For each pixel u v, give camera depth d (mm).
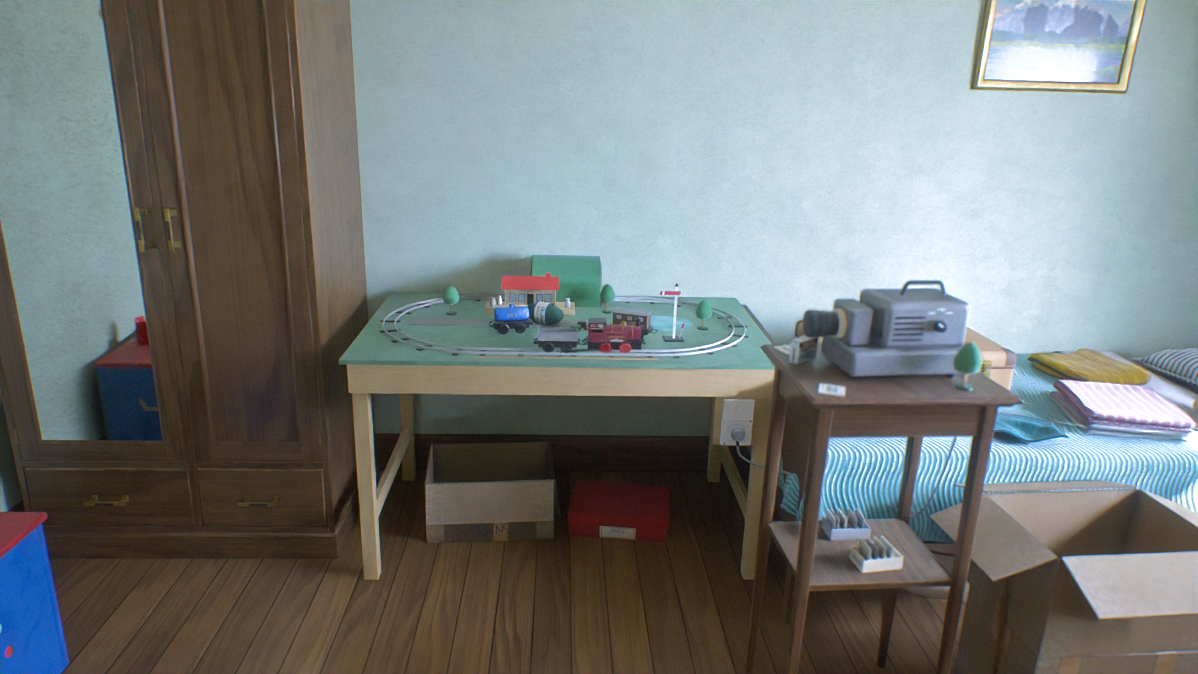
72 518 2571
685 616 2420
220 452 2529
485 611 2415
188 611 2377
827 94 2899
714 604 2479
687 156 2942
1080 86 2910
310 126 2312
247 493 2572
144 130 2237
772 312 3132
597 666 2205
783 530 2024
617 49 2824
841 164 2975
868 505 2276
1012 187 3027
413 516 2915
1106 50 2886
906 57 2873
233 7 2159
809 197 3006
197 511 2586
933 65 2885
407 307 2827
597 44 2816
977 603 2114
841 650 2296
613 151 2926
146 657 2190
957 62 2885
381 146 2887
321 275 2439
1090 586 1726
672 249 3042
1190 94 2953
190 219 2319
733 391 2387
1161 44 2897
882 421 1694
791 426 2382
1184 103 2962
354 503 2852
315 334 2430
